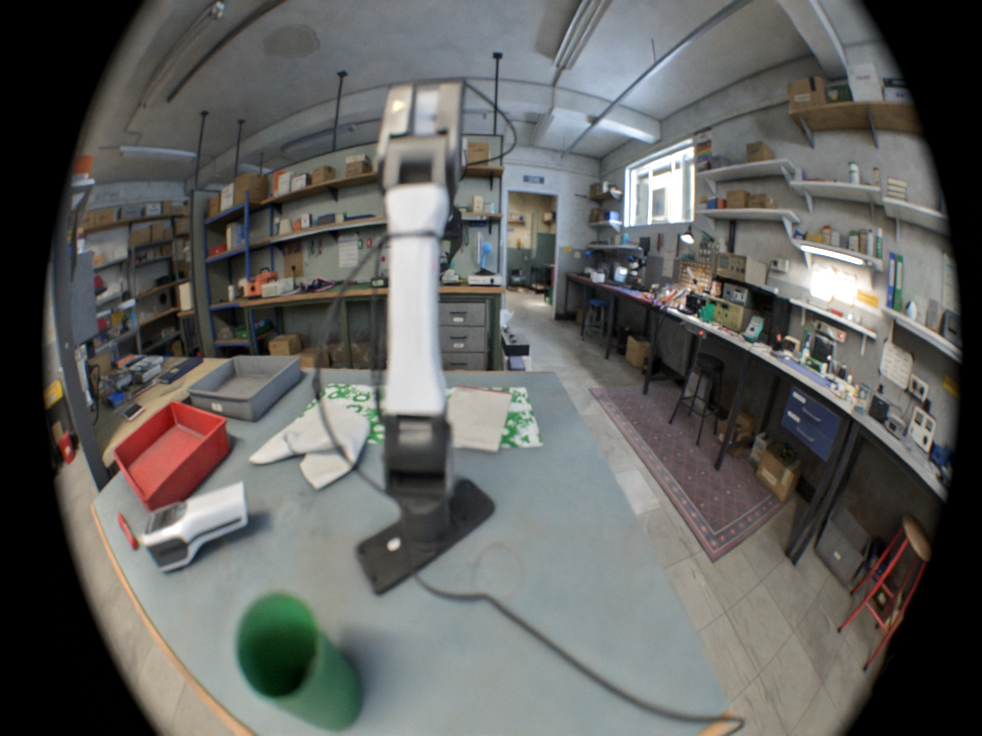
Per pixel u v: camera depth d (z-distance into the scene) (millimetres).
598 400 2393
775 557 715
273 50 996
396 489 266
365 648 170
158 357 519
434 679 160
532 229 8648
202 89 733
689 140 2123
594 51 1680
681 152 2403
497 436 506
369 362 2595
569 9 1240
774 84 804
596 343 4007
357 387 657
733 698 305
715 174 1708
